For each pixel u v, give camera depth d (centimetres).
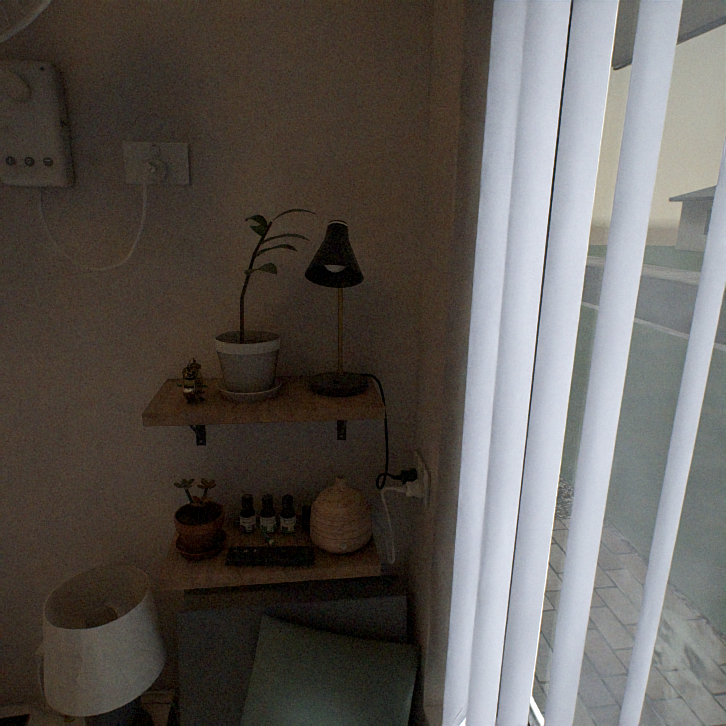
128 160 98.1
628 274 54.2
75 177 98.5
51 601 107.4
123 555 120.0
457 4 85.0
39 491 113.6
